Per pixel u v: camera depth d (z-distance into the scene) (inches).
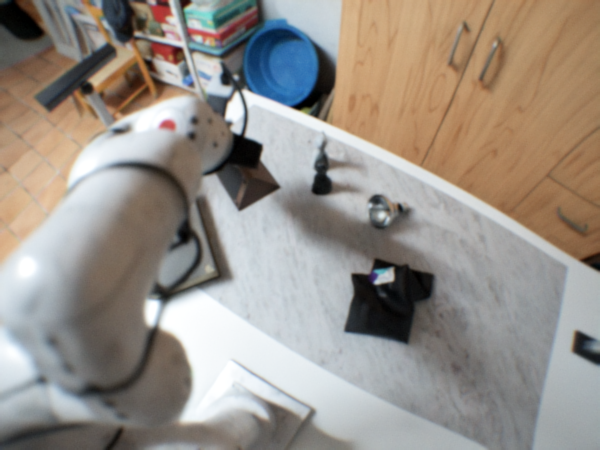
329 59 65.11
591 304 23.95
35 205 65.78
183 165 8.59
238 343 23.64
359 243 27.40
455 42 25.49
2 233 61.97
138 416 5.88
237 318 24.56
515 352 22.37
